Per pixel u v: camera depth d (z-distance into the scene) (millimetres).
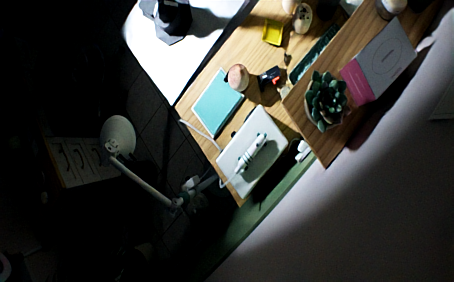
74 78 2005
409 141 235
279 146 830
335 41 460
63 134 2133
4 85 1278
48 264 1278
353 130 455
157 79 1077
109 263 1303
